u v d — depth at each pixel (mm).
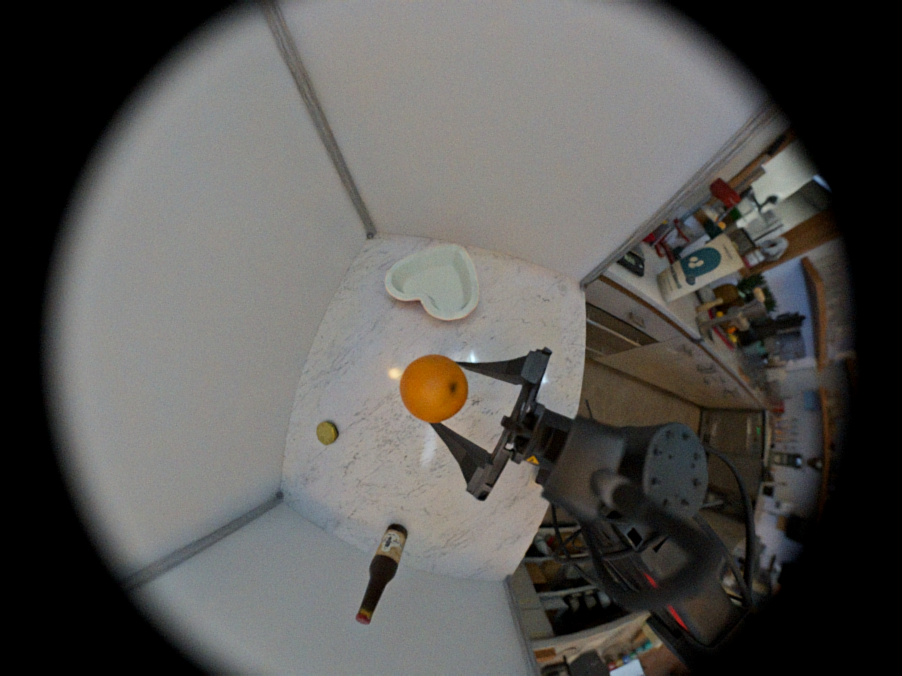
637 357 796
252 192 126
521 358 141
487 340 411
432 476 334
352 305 439
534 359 140
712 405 772
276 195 169
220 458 147
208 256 106
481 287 447
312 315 390
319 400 375
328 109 120
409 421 366
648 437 53
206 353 137
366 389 384
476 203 335
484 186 285
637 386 1162
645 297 389
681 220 301
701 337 336
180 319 87
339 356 404
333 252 386
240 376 209
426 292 436
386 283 391
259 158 101
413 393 131
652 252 438
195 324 112
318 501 301
